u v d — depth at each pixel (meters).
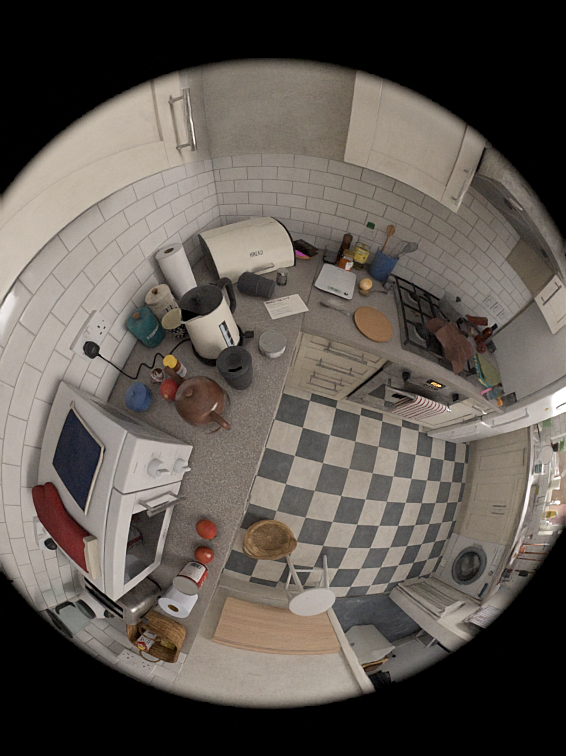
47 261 0.158
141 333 0.536
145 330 0.537
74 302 0.305
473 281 0.525
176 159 0.143
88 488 0.201
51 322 0.248
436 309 0.728
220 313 0.439
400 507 1.138
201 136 0.266
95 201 0.088
